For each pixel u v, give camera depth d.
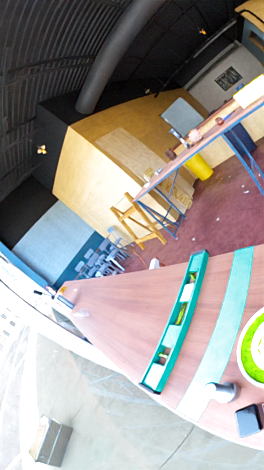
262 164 2.188
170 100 5.756
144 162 3.574
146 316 0.435
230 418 0.108
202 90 7.196
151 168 3.571
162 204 3.602
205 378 0.190
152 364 0.275
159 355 0.291
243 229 1.792
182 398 0.185
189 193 3.921
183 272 0.447
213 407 0.140
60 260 5.143
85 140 3.116
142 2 0.819
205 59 5.486
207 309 0.296
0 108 1.983
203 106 7.963
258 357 0.120
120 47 1.771
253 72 4.678
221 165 3.665
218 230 2.215
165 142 4.391
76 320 0.856
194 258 0.424
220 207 2.550
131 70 4.332
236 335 0.208
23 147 3.675
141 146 3.724
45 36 1.202
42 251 4.930
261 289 0.226
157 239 3.846
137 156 3.543
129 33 1.481
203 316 0.292
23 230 4.774
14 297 0.597
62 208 5.598
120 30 1.413
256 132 2.696
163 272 0.531
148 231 4.489
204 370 0.203
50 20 0.907
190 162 3.760
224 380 0.165
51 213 5.365
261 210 1.693
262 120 2.409
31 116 2.993
